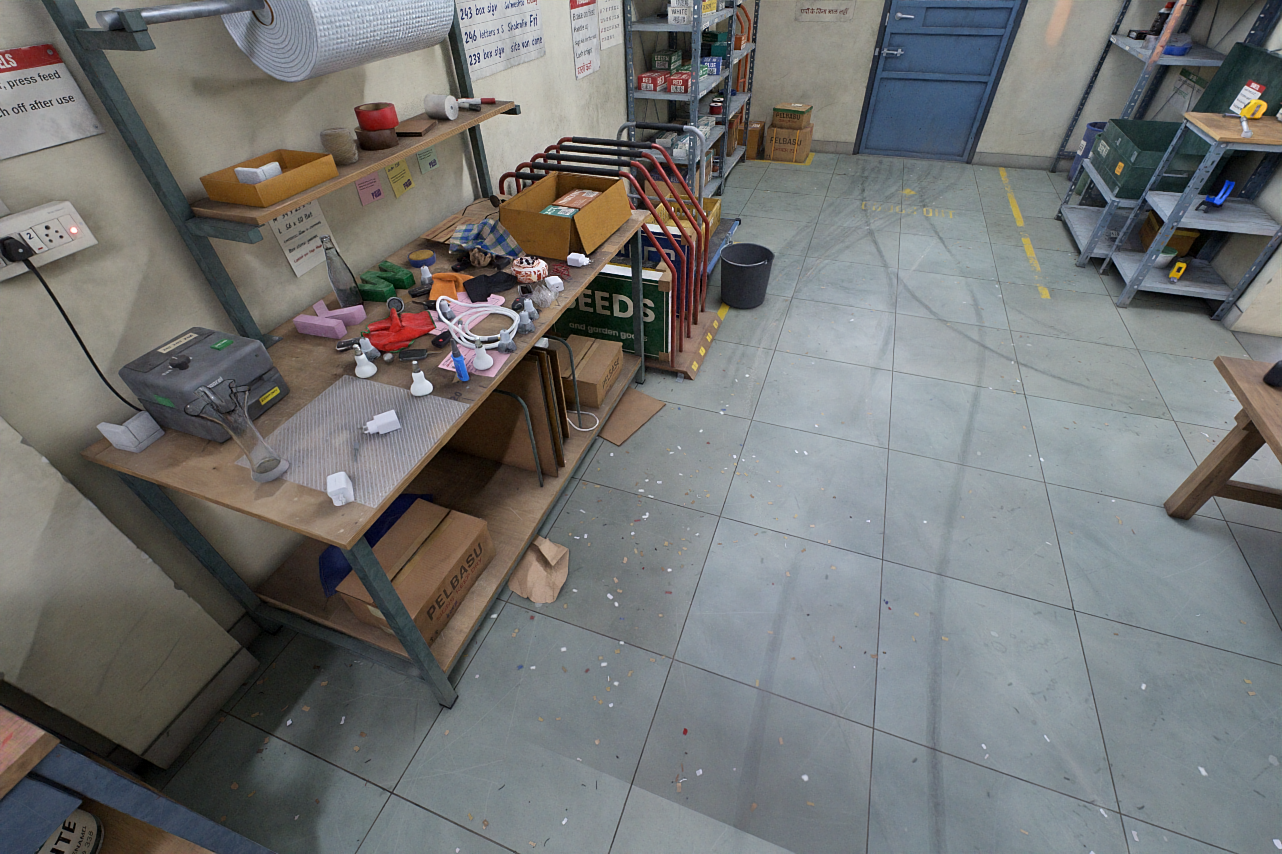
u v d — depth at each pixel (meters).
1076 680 1.558
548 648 1.664
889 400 2.487
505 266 1.782
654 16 3.425
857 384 2.579
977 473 2.148
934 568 1.838
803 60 4.801
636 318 2.388
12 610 1.085
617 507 2.064
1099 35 4.083
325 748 1.473
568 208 1.921
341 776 1.423
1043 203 4.149
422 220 2.014
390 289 1.634
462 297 1.642
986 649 1.630
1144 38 3.836
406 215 1.937
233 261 1.417
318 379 1.360
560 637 1.689
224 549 1.562
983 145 4.740
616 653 1.647
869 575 1.824
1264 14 3.076
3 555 1.054
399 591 1.460
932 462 2.197
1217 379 2.544
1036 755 1.421
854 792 1.370
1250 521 1.949
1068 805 1.340
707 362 2.737
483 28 2.094
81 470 1.208
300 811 1.368
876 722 1.489
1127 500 2.032
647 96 3.382
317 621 1.583
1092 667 1.584
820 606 1.746
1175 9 3.178
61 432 1.162
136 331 1.250
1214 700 1.510
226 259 1.400
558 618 1.736
